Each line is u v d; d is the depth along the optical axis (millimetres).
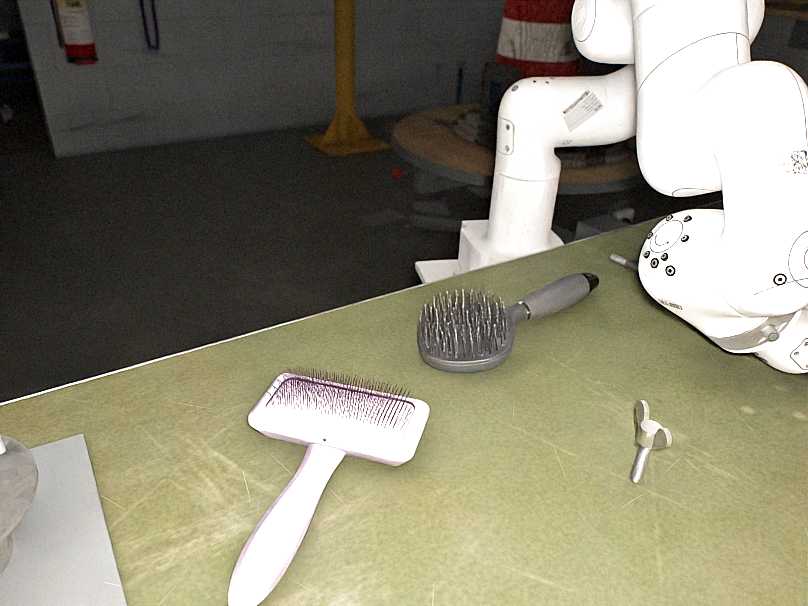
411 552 383
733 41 455
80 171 3385
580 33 570
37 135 3890
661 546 393
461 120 2631
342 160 3695
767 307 430
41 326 2123
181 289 2365
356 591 359
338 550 382
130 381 512
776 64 426
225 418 478
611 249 756
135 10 3439
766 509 421
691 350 579
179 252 2621
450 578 368
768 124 412
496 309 551
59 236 2708
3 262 2493
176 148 3773
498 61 2464
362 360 548
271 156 3711
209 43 3713
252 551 359
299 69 4071
